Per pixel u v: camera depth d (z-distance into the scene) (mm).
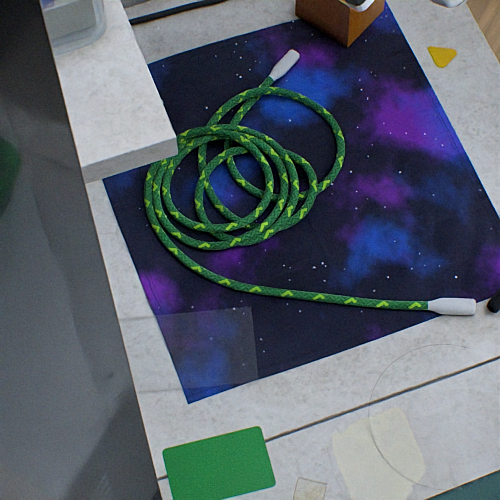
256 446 1141
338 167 1254
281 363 1174
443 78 1305
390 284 1206
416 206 1241
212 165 1248
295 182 1239
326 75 1309
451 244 1222
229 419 1153
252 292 1201
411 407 1154
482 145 1270
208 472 1132
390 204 1243
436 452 1136
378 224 1233
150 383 1170
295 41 1328
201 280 1211
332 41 1327
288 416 1153
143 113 757
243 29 1337
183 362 1177
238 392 1164
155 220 1232
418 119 1284
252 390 1165
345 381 1166
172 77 1312
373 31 1331
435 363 1172
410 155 1266
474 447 1137
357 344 1181
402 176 1256
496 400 1155
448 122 1282
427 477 1126
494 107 1289
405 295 1201
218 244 1216
